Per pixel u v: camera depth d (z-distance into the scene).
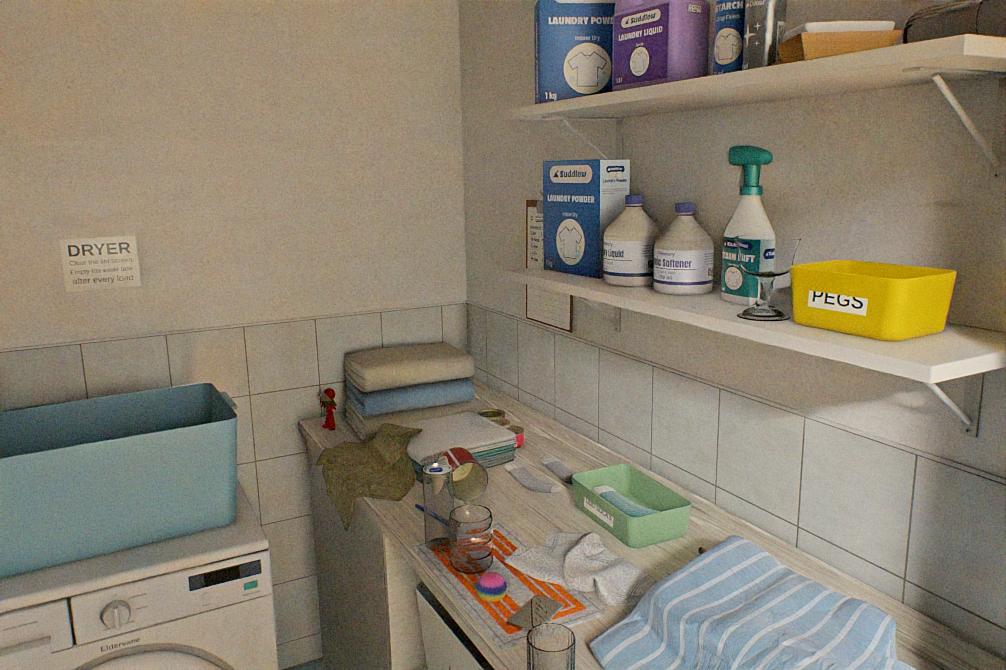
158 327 2.037
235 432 1.667
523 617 1.231
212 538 1.648
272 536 2.281
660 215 1.565
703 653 1.067
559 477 1.789
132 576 1.521
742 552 1.211
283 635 2.353
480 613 1.256
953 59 0.798
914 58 0.809
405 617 1.738
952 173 1.028
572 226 1.573
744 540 1.246
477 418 2.022
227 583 1.614
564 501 1.680
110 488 1.559
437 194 2.342
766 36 1.092
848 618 1.066
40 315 1.906
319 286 2.220
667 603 1.128
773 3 1.082
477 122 2.246
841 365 1.217
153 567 1.539
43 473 1.489
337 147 2.176
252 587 1.637
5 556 1.493
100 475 1.543
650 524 1.458
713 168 1.418
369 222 2.257
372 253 2.278
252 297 2.137
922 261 1.078
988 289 1.003
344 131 2.177
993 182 0.983
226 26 1.989
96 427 1.831
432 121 2.294
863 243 1.158
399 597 1.721
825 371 1.246
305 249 2.183
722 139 1.390
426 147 2.299
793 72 0.946
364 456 1.933
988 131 0.981
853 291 0.966
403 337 2.368
